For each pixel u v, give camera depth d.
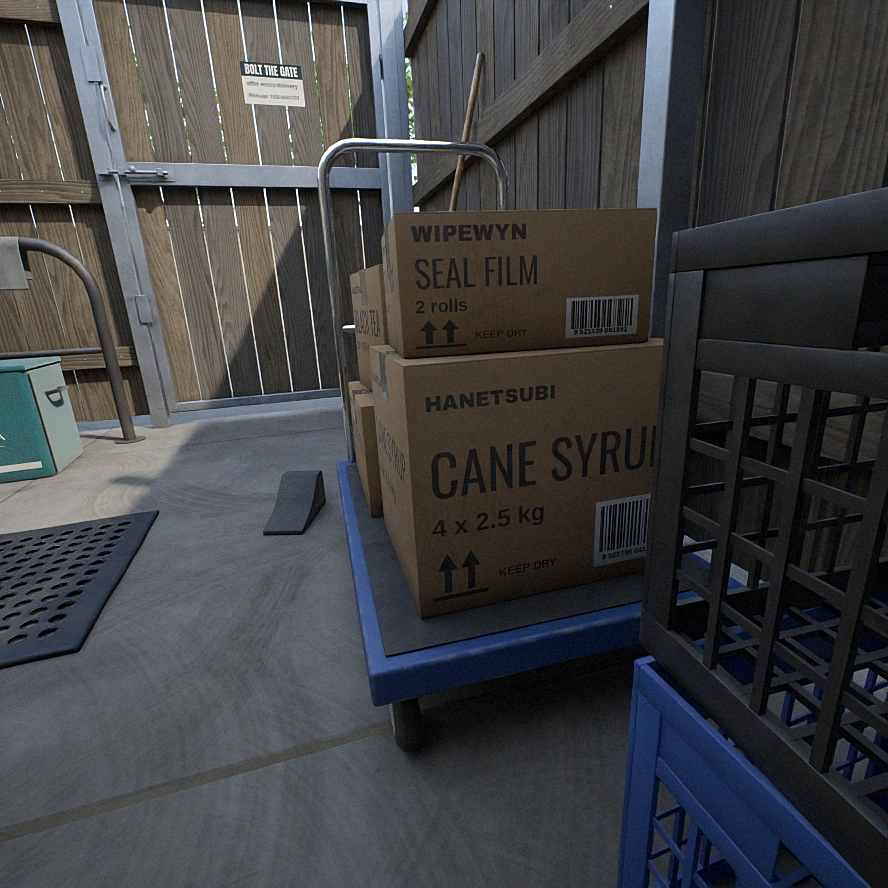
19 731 0.650
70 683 0.732
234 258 2.307
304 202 2.330
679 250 0.272
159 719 0.659
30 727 0.656
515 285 0.537
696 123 0.764
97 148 2.019
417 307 0.524
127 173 2.054
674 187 0.781
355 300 0.949
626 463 0.591
